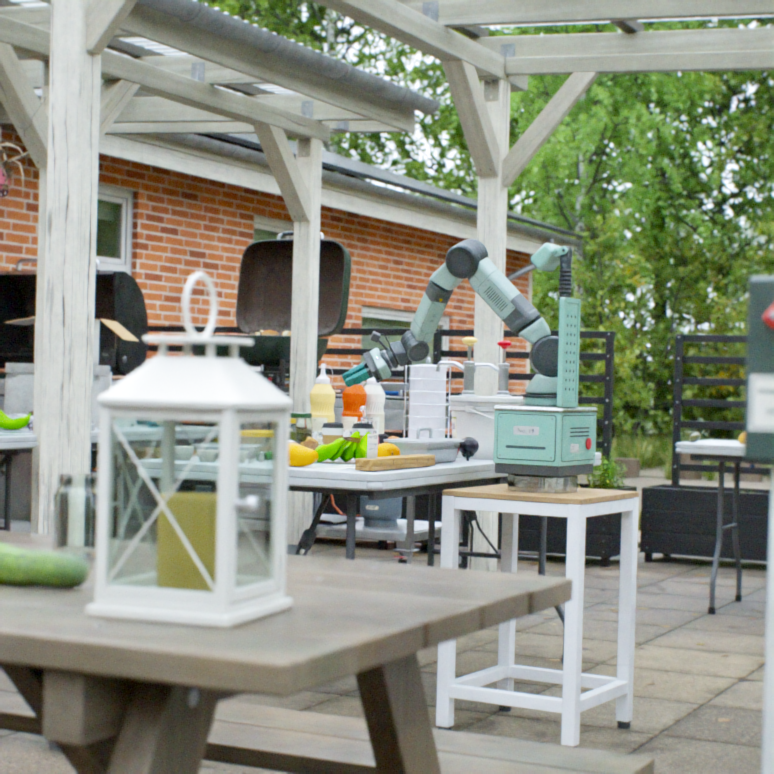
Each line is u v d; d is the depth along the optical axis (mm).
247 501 1506
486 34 6936
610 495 4402
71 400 4069
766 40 6342
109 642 1398
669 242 23942
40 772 3890
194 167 10555
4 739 4226
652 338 21356
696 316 22440
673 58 6328
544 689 5133
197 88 6758
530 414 4390
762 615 6939
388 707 1911
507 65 6636
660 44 6531
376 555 8884
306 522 7736
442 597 1745
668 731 4548
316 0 5328
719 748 4353
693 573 8437
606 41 6631
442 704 4432
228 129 8383
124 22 5731
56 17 4088
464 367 5077
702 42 6454
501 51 6833
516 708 4814
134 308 8687
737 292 22528
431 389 5182
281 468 1616
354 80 7123
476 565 6665
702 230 21295
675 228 24179
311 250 7700
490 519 6646
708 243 22141
